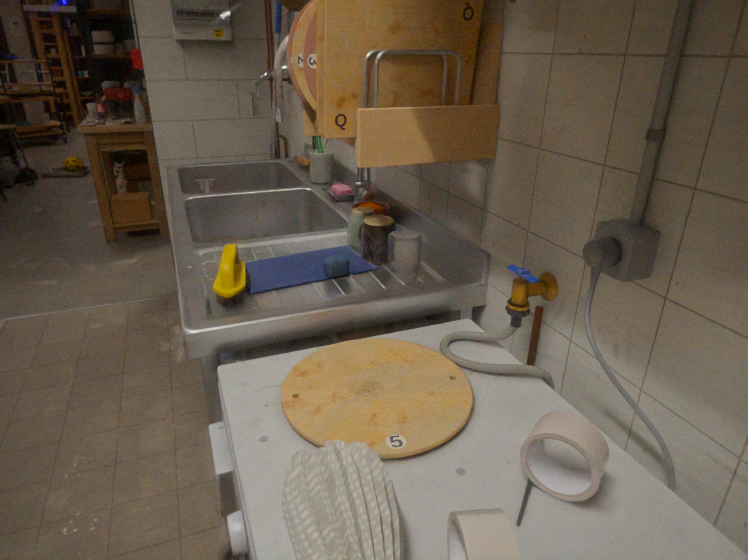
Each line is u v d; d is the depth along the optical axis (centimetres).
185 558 149.5
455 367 86.7
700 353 66.0
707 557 56.3
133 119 393.5
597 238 73.5
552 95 84.4
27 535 156.0
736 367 61.9
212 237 178.8
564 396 92.1
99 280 326.9
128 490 172.2
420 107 91.8
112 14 409.5
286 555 56.0
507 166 98.2
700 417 67.3
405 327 156.6
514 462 69.0
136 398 217.4
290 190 183.2
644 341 74.0
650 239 68.7
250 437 72.9
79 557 149.4
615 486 65.4
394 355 89.9
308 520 49.7
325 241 135.1
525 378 86.8
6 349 251.5
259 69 277.8
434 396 79.4
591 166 78.7
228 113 280.5
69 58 921.9
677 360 69.4
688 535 58.8
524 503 62.1
